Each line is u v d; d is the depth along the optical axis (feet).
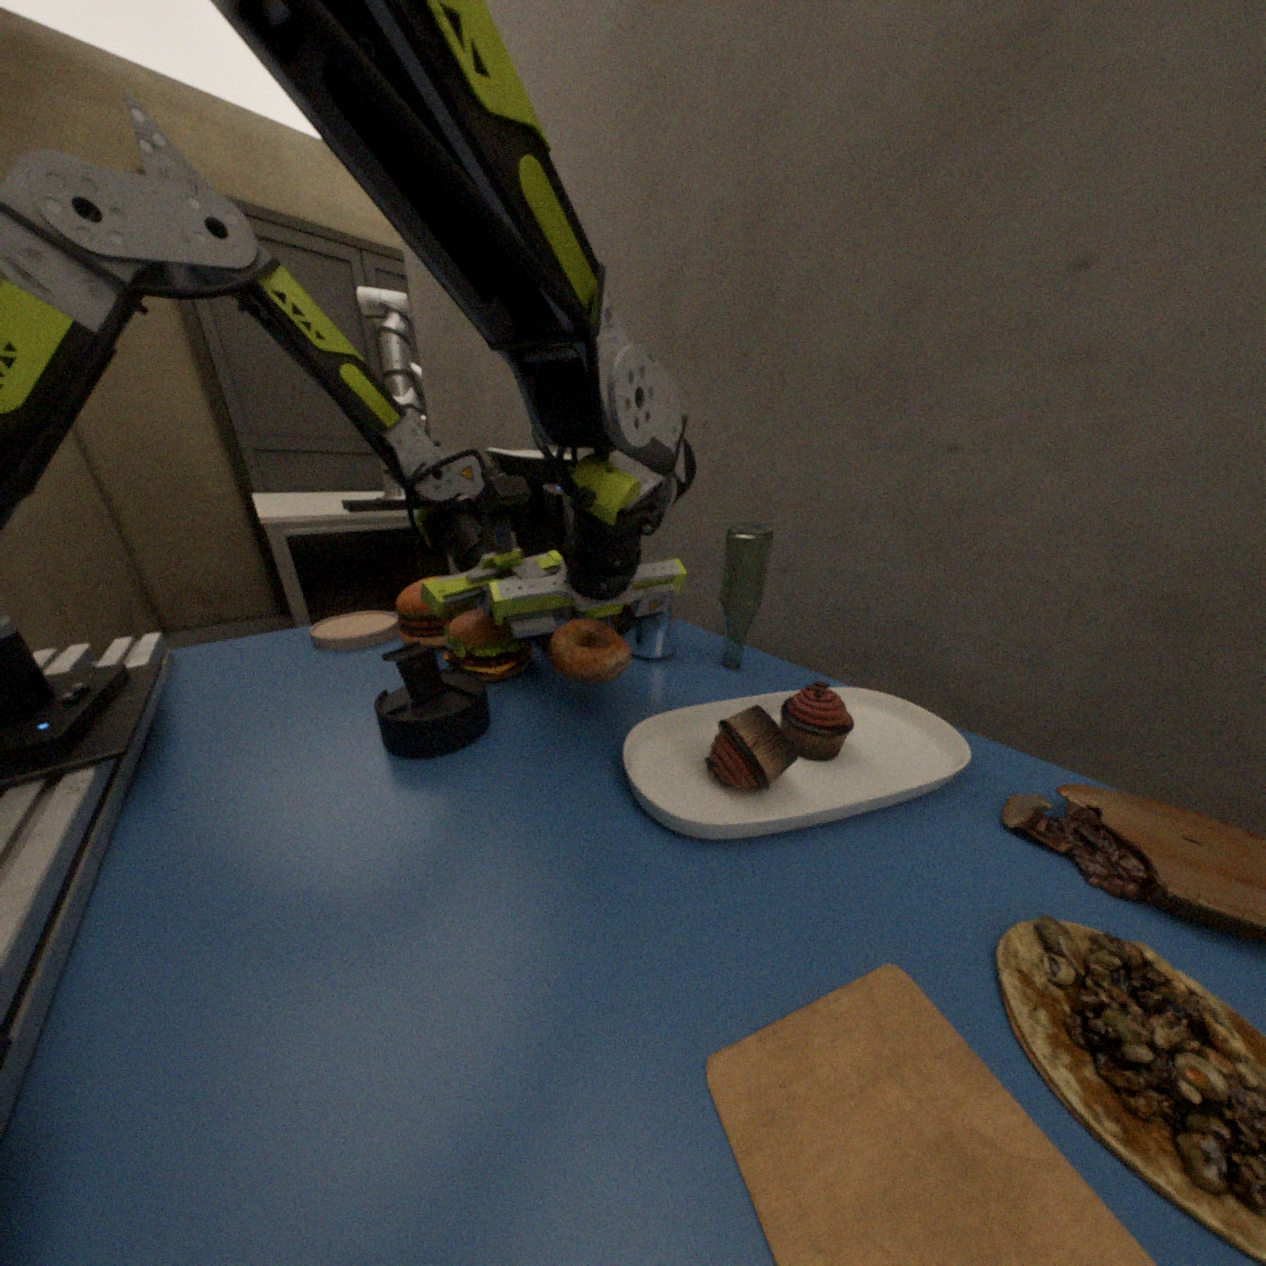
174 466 7.420
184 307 6.833
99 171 0.849
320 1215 0.483
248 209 6.934
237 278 1.021
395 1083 0.587
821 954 0.761
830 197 1.559
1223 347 1.015
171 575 7.828
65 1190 0.494
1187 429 1.081
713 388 2.130
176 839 0.945
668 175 2.048
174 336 6.961
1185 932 0.819
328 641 1.869
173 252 0.940
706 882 0.886
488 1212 0.489
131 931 0.762
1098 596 1.270
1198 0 0.941
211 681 1.598
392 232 8.275
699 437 2.267
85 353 0.908
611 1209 0.494
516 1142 0.540
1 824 0.813
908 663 1.723
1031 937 0.781
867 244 1.506
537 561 1.695
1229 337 1.006
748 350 1.941
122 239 0.892
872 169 1.447
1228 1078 0.548
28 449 0.899
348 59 0.327
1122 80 1.037
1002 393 1.328
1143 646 1.224
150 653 1.518
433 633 1.888
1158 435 1.118
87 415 6.658
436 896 0.840
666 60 1.922
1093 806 1.012
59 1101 0.561
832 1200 0.502
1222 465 1.054
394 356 5.490
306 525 5.391
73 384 0.926
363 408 1.254
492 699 1.540
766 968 0.737
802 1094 0.586
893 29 1.327
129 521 7.289
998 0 1.155
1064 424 1.242
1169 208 1.028
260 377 7.687
